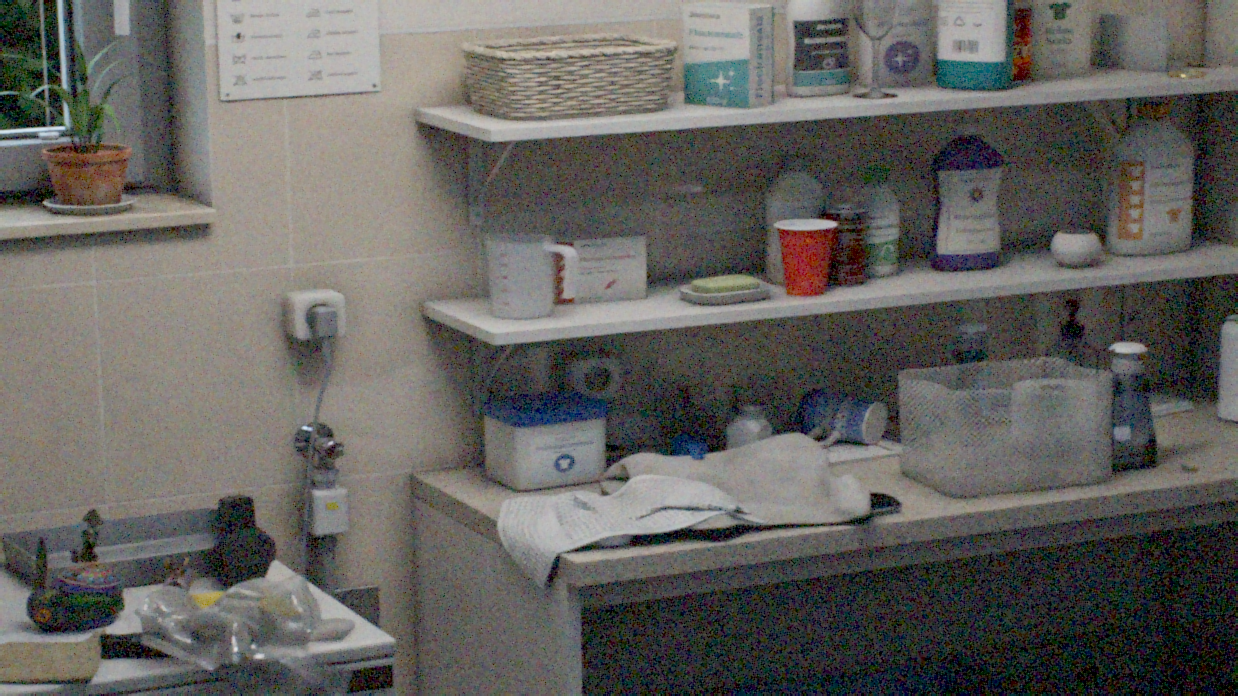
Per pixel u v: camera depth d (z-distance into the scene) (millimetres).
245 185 4065
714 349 4406
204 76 4018
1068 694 4726
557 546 3861
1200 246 4569
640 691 4485
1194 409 4588
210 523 4029
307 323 4108
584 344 4320
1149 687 4787
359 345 4183
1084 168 4589
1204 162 4659
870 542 3974
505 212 4225
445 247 4201
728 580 3949
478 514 4062
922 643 4666
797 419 4378
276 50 4035
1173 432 4446
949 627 4679
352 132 4109
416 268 4191
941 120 4471
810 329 4462
